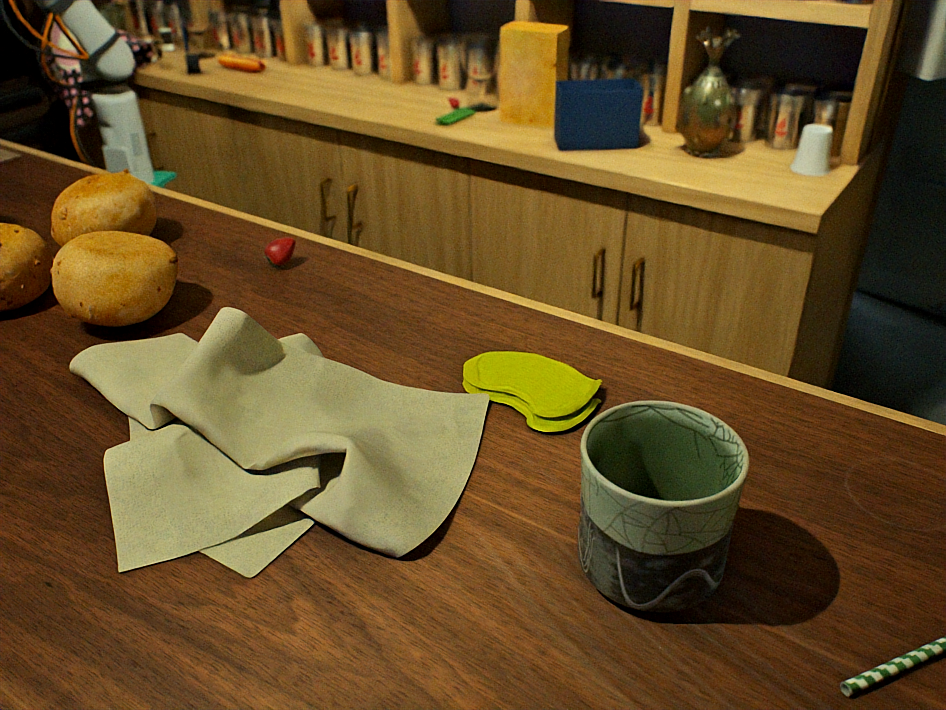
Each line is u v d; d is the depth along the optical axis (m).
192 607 0.444
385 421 0.571
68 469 0.538
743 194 1.487
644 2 1.671
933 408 2.157
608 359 0.633
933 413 2.140
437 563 0.466
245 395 0.551
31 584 0.459
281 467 0.519
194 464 0.517
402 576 0.459
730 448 0.427
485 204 1.818
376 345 0.655
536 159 1.675
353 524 0.469
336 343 0.658
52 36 2.144
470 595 0.447
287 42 2.245
